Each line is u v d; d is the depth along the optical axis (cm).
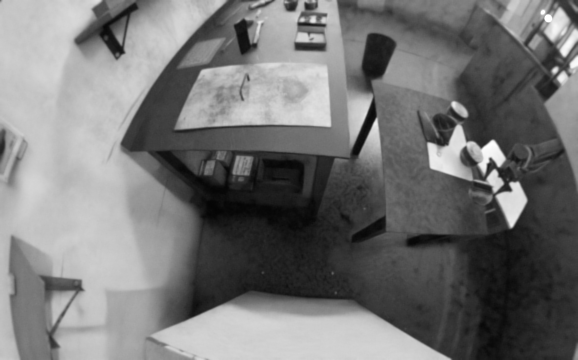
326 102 55.7
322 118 53.6
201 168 98.2
